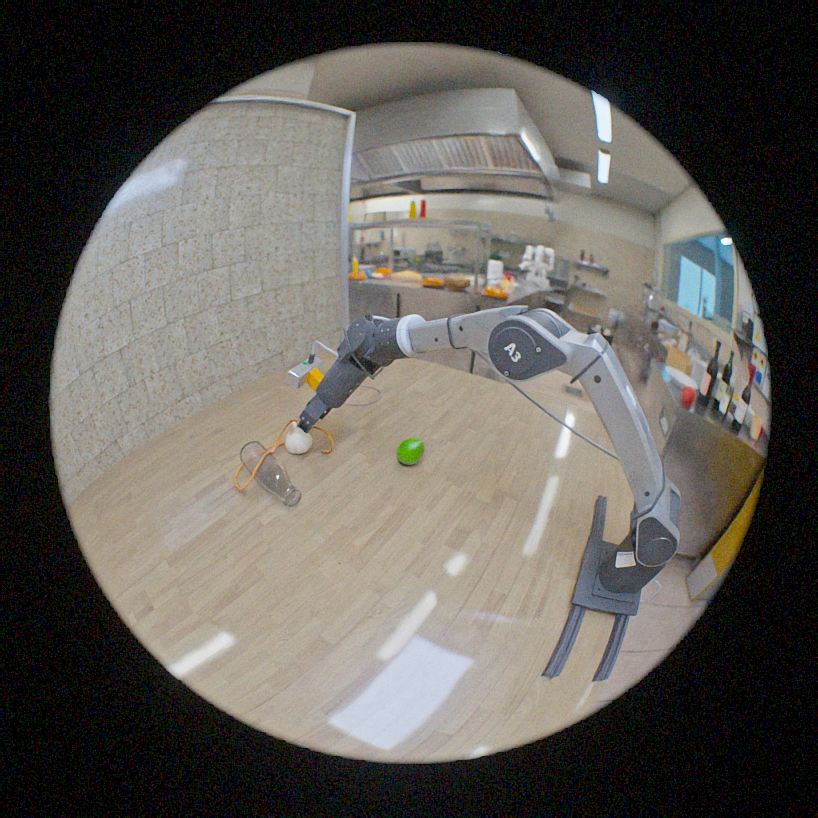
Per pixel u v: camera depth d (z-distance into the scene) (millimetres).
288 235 750
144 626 144
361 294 2575
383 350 406
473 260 5610
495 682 199
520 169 1932
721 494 604
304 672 204
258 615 265
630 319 3037
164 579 252
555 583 323
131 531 297
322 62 602
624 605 234
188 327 584
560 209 4079
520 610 294
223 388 743
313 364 507
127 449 470
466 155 2046
